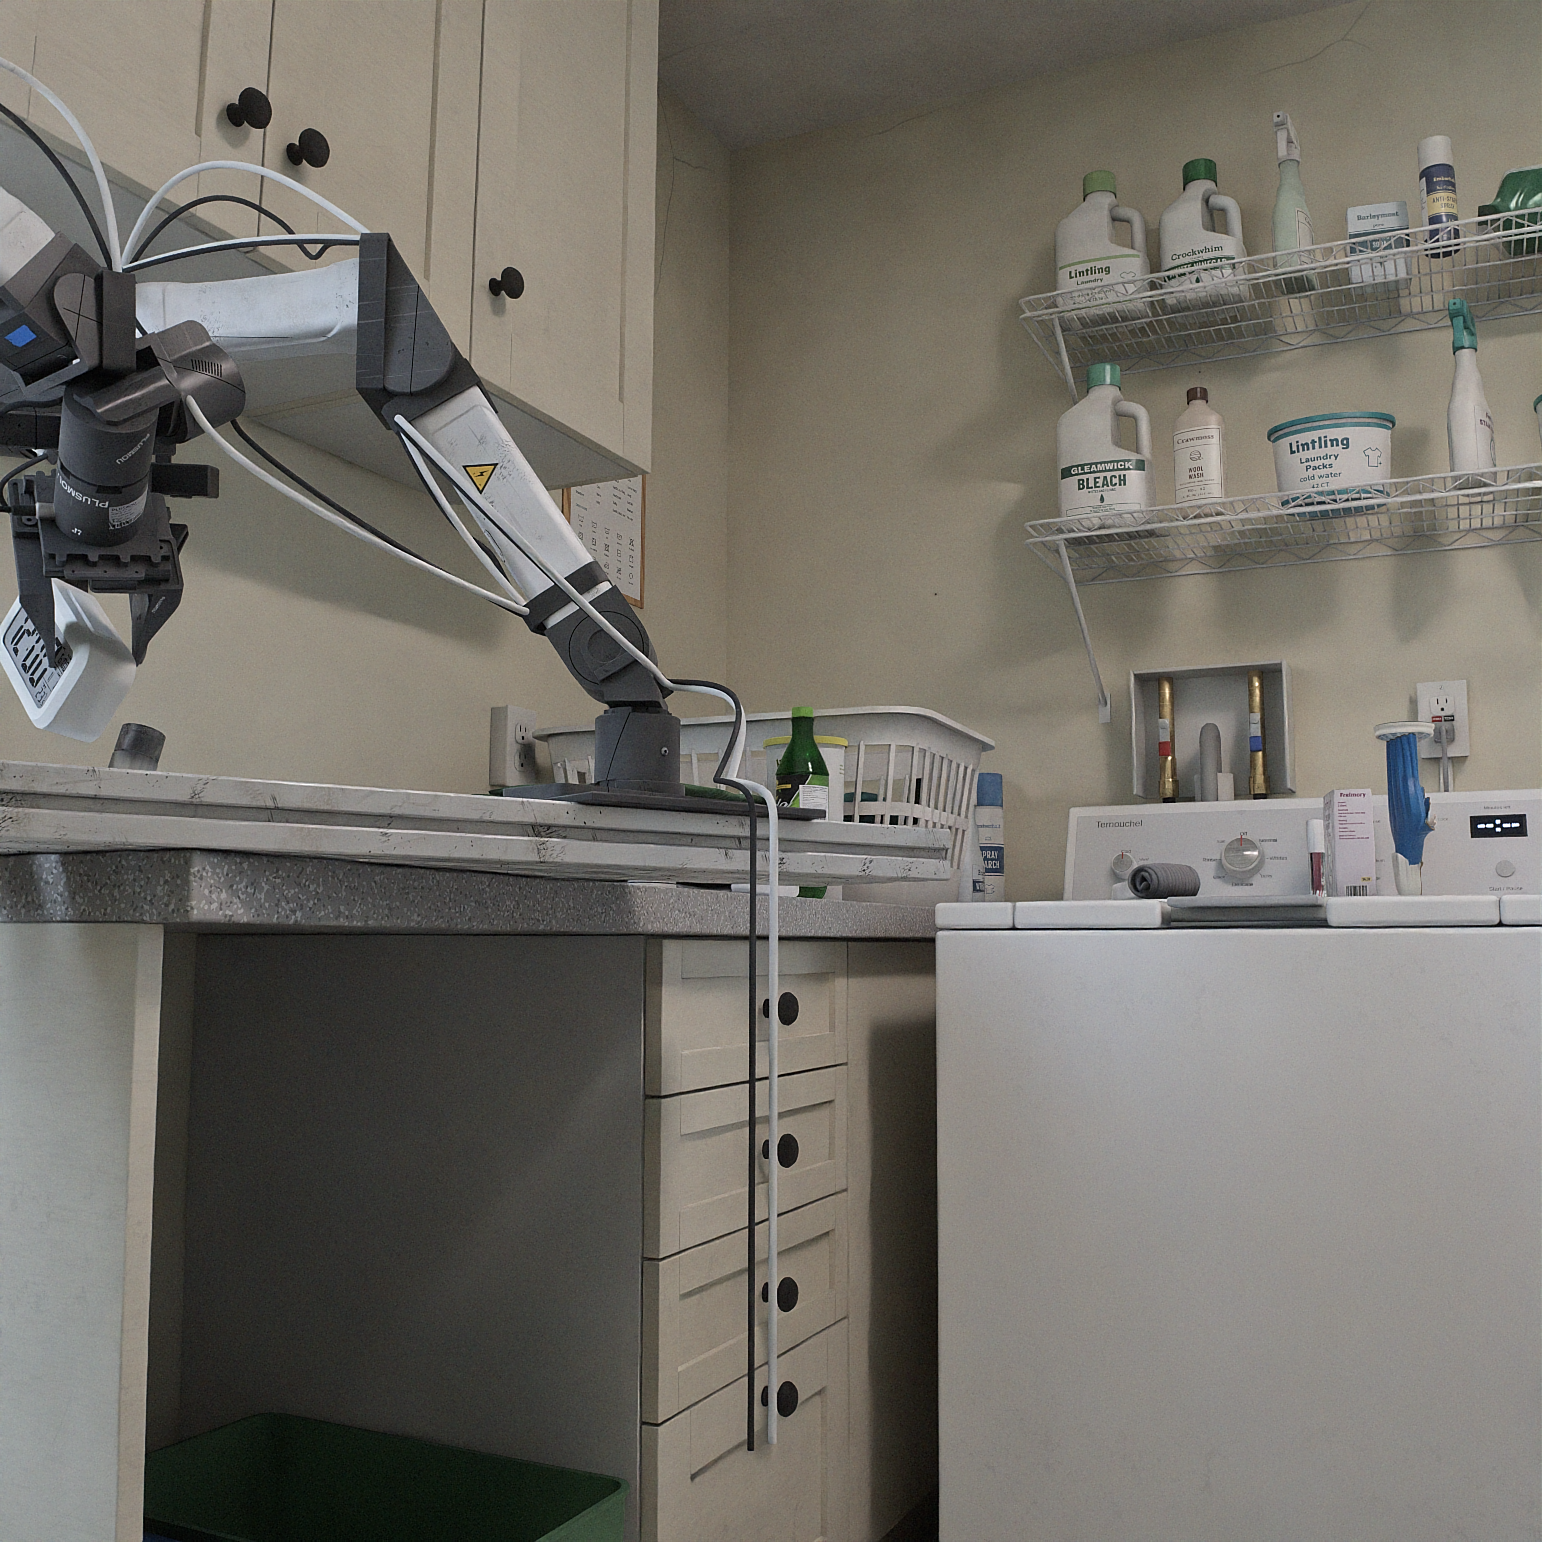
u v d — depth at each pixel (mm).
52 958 840
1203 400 2237
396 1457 1357
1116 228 2543
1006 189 2640
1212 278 2202
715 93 2700
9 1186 836
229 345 1108
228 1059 1550
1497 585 2220
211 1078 1557
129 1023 808
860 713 1882
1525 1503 1375
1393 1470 1428
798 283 2803
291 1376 1470
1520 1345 1393
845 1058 1713
